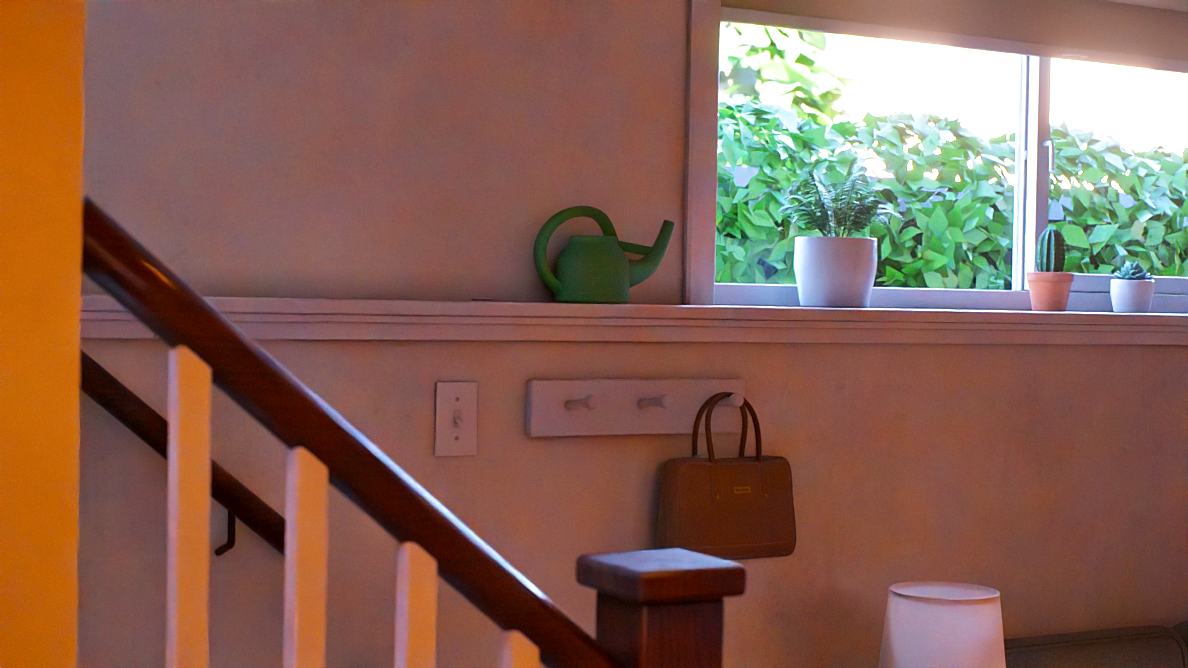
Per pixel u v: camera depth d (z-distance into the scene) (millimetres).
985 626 2464
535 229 2876
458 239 2810
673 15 2988
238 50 2629
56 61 1305
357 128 2723
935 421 3159
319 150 2695
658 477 2885
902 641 2481
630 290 2965
